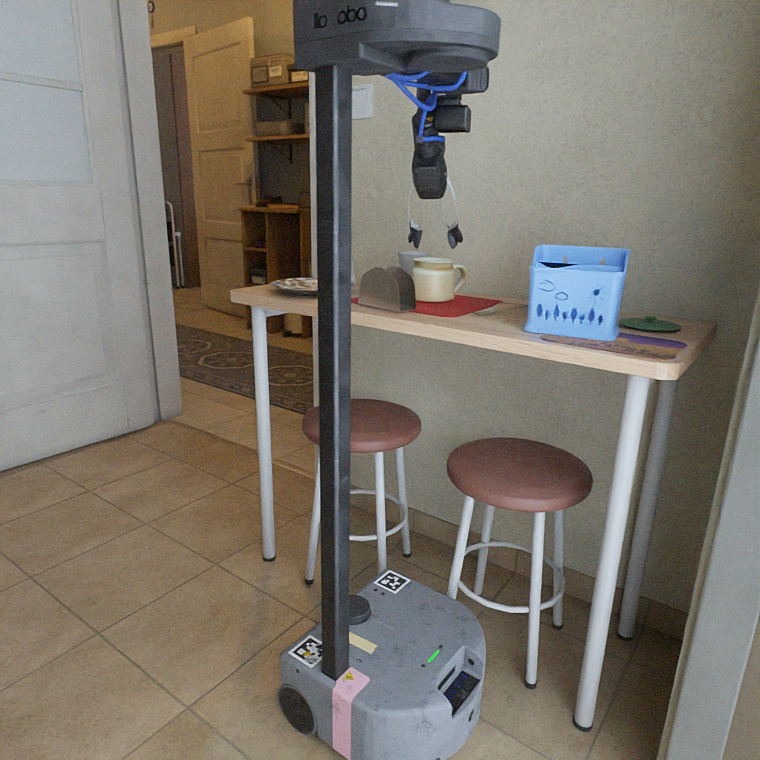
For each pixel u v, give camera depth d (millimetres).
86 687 1192
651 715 1155
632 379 911
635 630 1383
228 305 4856
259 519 1820
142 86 2220
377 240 1608
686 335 1028
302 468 2164
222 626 1367
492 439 1321
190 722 1118
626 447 941
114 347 2314
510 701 1180
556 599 1219
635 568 1293
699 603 875
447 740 1015
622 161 1197
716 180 1108
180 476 2083
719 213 1117
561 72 1227
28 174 1965
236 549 1664
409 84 863
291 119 4160
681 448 1258
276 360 3547
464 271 1325
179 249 6010
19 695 1169
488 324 1082
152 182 2328
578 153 1244
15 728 1098
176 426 2526
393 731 971
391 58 728
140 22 2167
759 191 1072
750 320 1128
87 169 2107
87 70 2024
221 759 1046
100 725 1108
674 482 1283
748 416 744
